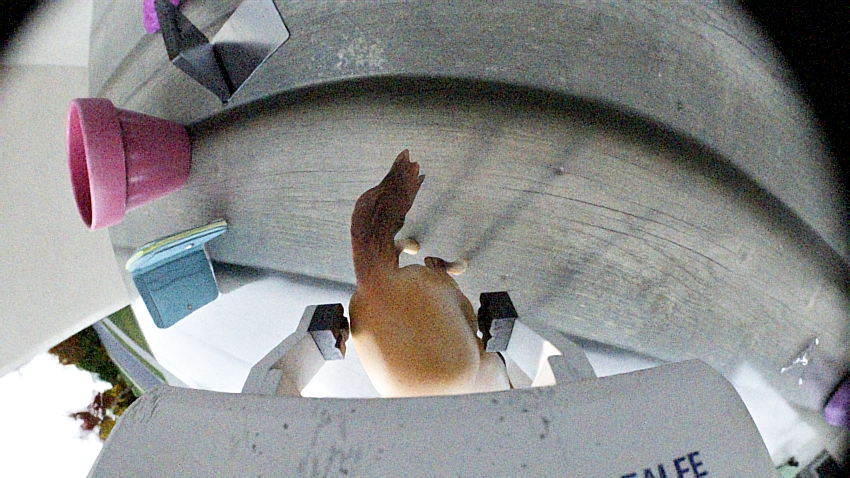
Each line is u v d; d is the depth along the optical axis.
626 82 0.078
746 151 0.053
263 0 0.103
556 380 0.055
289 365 0.079
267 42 0.126
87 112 0.081
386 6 0.098
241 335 0.327
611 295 0.149
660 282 0.127
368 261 0.085
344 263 0.214
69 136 0.102
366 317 0.088
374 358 0.089
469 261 0.178
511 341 0.081
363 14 0.104
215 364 0.413
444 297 0.083
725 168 0.068
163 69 0.155
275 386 0.067
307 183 0.188
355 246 0.088
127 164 0.134
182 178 0.213
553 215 0.141
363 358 0.095
